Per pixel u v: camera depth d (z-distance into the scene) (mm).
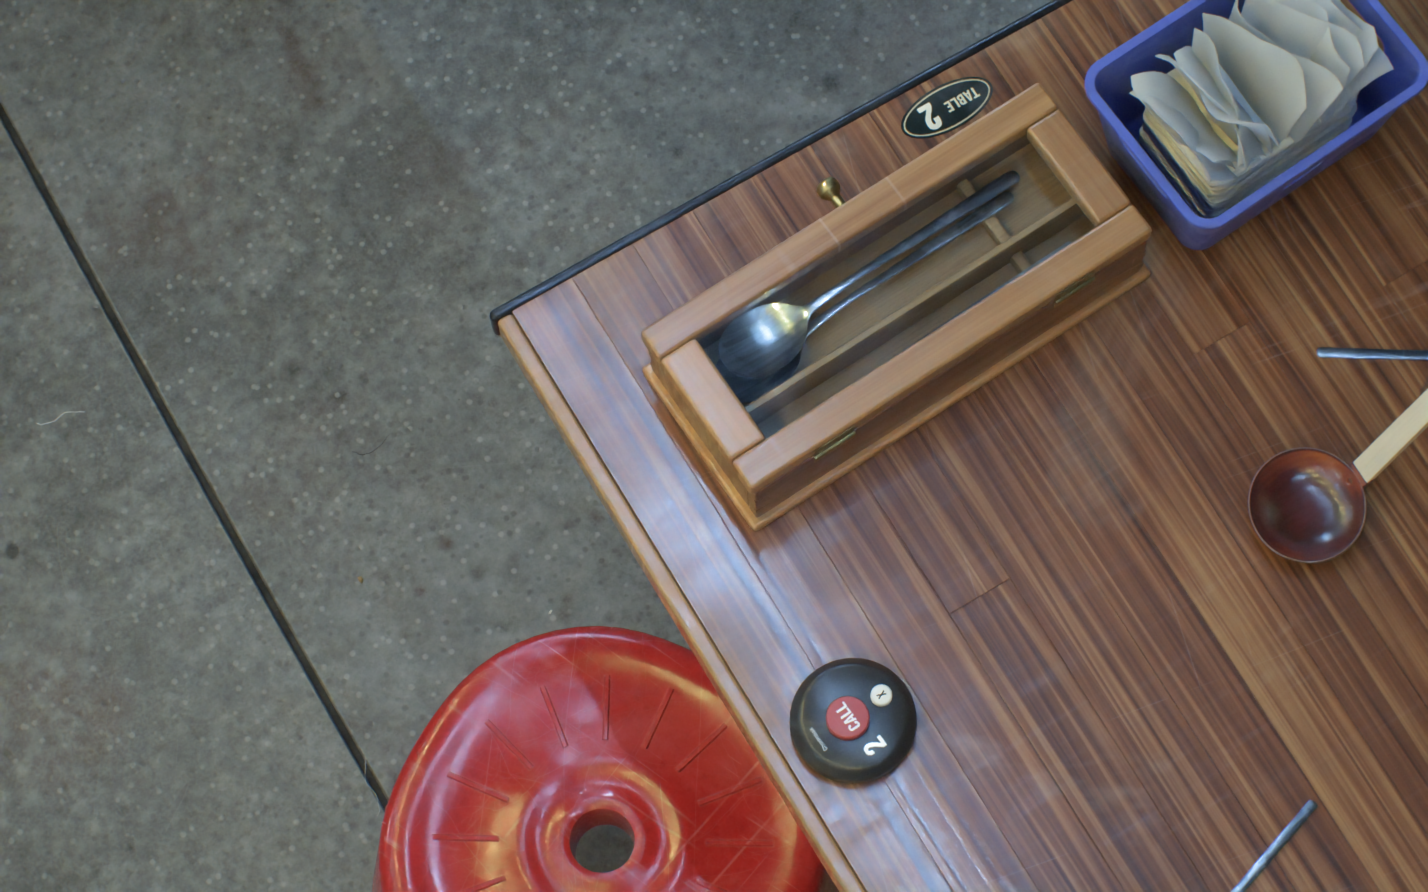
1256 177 2037
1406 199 2070
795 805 1954
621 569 2780
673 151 2903
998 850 1941
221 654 2764
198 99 2933
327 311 2863
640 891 2226
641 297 2061
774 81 2923
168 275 2878
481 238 2881
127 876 2703
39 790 2729
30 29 2961
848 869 1940
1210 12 2038
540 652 2279
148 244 2888
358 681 2754
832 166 2086
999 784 1954
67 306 2871
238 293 2870
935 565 1999
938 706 1971
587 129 2912
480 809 2247
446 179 2900
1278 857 1935
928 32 2935
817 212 2076
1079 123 2092
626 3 2952
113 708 2751
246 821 2717
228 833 2713
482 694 2271
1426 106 2091
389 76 2935
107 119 2929
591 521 2794
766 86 2922
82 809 2723
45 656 2767
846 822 1949
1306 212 2068
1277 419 2024
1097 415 2028
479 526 2795
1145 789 1951
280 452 2821
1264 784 1949
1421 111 2089
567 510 2798
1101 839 1941
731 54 2933
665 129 2910
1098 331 2046
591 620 2766
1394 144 2082
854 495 2015
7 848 2713
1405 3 2115
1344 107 2027
